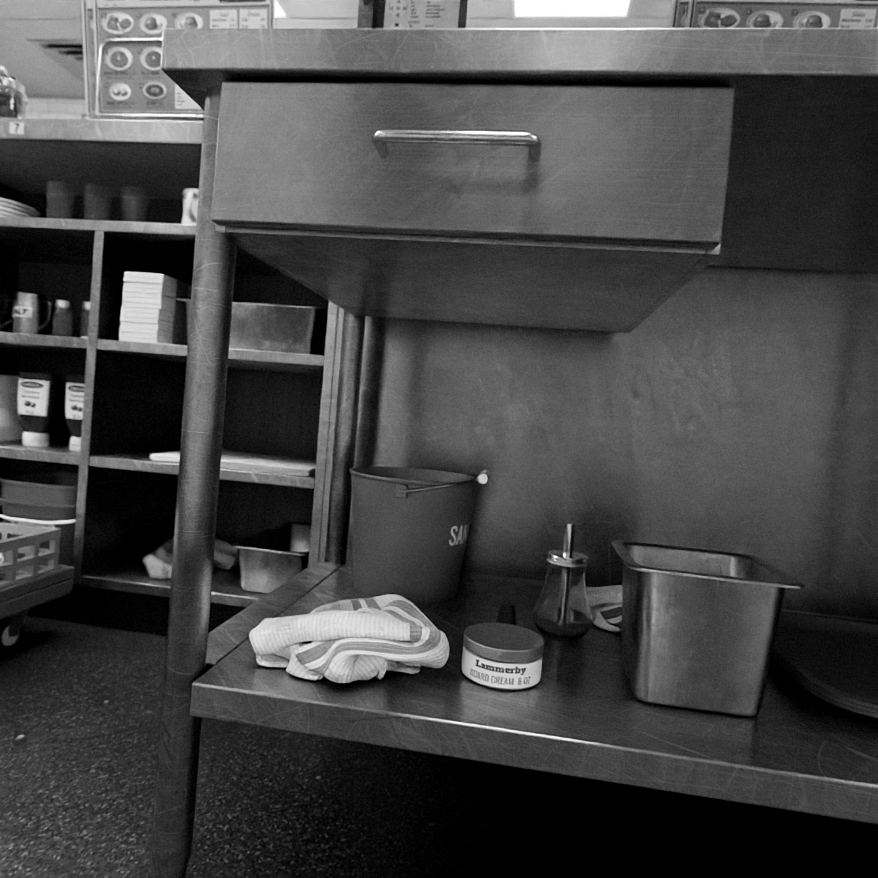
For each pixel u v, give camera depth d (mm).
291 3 3567
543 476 1244
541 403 1242
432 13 1197
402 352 1279
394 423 1284
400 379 1281
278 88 619
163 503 1684
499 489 1257
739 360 1190
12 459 1823
